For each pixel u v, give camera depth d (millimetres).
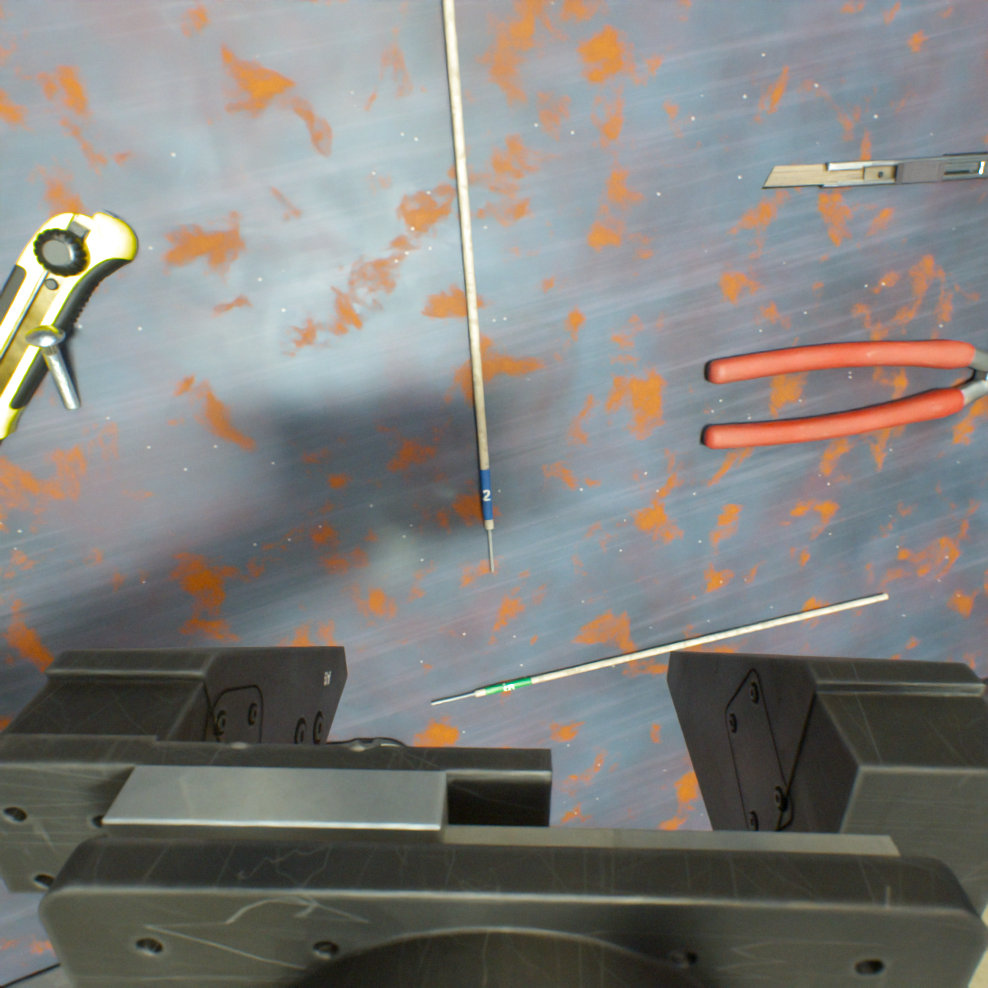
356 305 332
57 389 313
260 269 317
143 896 73
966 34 360
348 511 365
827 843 82
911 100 365
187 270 310
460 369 354
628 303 364
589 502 398
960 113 374
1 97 275
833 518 446
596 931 73
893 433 435
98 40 276
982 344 428
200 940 76
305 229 315
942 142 377
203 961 78
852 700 101
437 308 341
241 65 289
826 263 384
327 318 331
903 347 400
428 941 73
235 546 357
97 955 78
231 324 321
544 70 317
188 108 290
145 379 320
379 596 386
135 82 283
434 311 342
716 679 150
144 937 76
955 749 93
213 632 369
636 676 450
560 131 328
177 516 345
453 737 431
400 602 390
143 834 80
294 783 84
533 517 393
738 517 427
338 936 75
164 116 289
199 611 364
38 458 321
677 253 362
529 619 415
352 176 313
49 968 415
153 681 106
